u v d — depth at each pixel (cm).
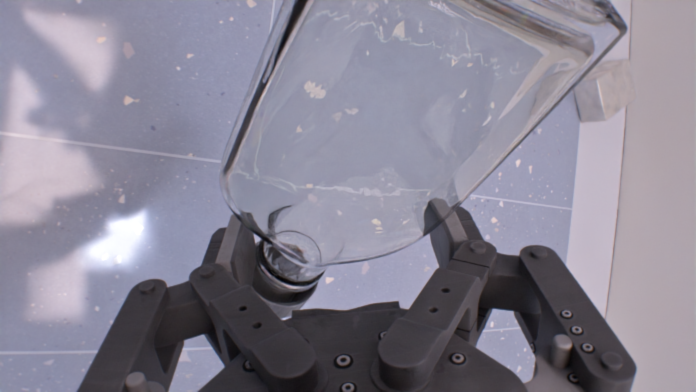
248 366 12.7
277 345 12.1
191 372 43.7
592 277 74.9
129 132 40.2
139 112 40.6
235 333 13.0
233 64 44.5
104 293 39.7
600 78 66.6
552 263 15.4
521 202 65.1
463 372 12.0
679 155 70.2
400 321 12.6
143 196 41.0
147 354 13.9
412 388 11.5
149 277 41.5
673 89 71.7
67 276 38.2
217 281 16.0
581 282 73.4
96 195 39.1
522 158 64.8
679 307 68.0
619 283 76.3
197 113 43.1
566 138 69.6
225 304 14.1
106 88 39.1
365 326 13.8
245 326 13.2
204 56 43.1
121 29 39.4
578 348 12.2
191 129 42.9
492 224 62.4
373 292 53.5
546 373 12.5
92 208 39.0
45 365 37.5
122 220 40.2
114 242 40.0
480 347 62.4
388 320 13.9
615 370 11.4
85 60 38.2
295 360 11.7
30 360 36.9
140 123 40.6
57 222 37.7
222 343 14.9
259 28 45.6
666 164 71.8
